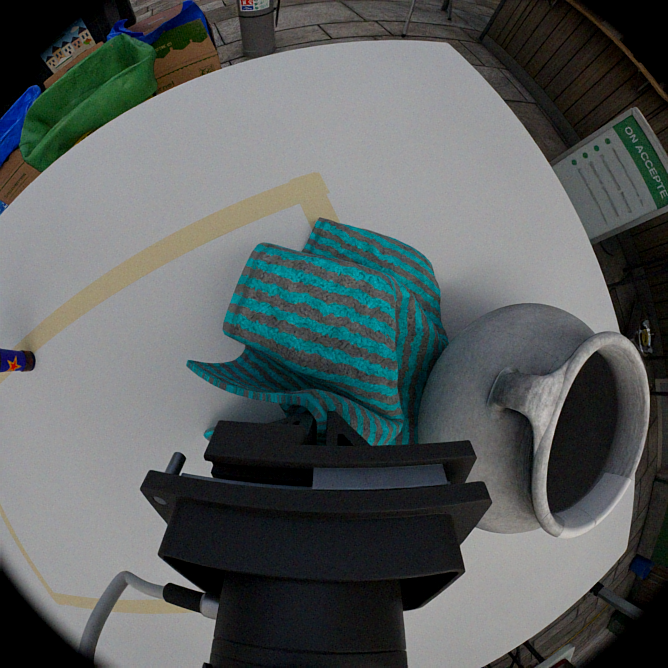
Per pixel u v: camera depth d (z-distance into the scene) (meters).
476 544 0.282
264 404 0.272
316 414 0.133
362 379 0.181
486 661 0.265
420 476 0.081
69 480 0.234
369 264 0.274
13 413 0.226
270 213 0.286
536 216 0.325
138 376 0.259
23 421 0.229
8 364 0.188
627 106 0.769
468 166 0.318
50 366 0.244
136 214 0.270
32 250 0.247
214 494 0.070
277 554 0.059
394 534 0.065
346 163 0.300
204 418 0.264
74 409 0.245
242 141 0.290
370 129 0.308
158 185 0.275
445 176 0.313
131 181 0.272
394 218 0.300
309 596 0.052
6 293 0.236
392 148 0.308
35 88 0.359
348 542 0.063
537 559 0.289
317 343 0.176
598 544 0.305
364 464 0.084
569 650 0.387
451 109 0.327
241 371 0.230
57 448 0.235
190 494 0.069
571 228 0.333
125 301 0.263
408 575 0.054
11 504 0.203
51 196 0.255
